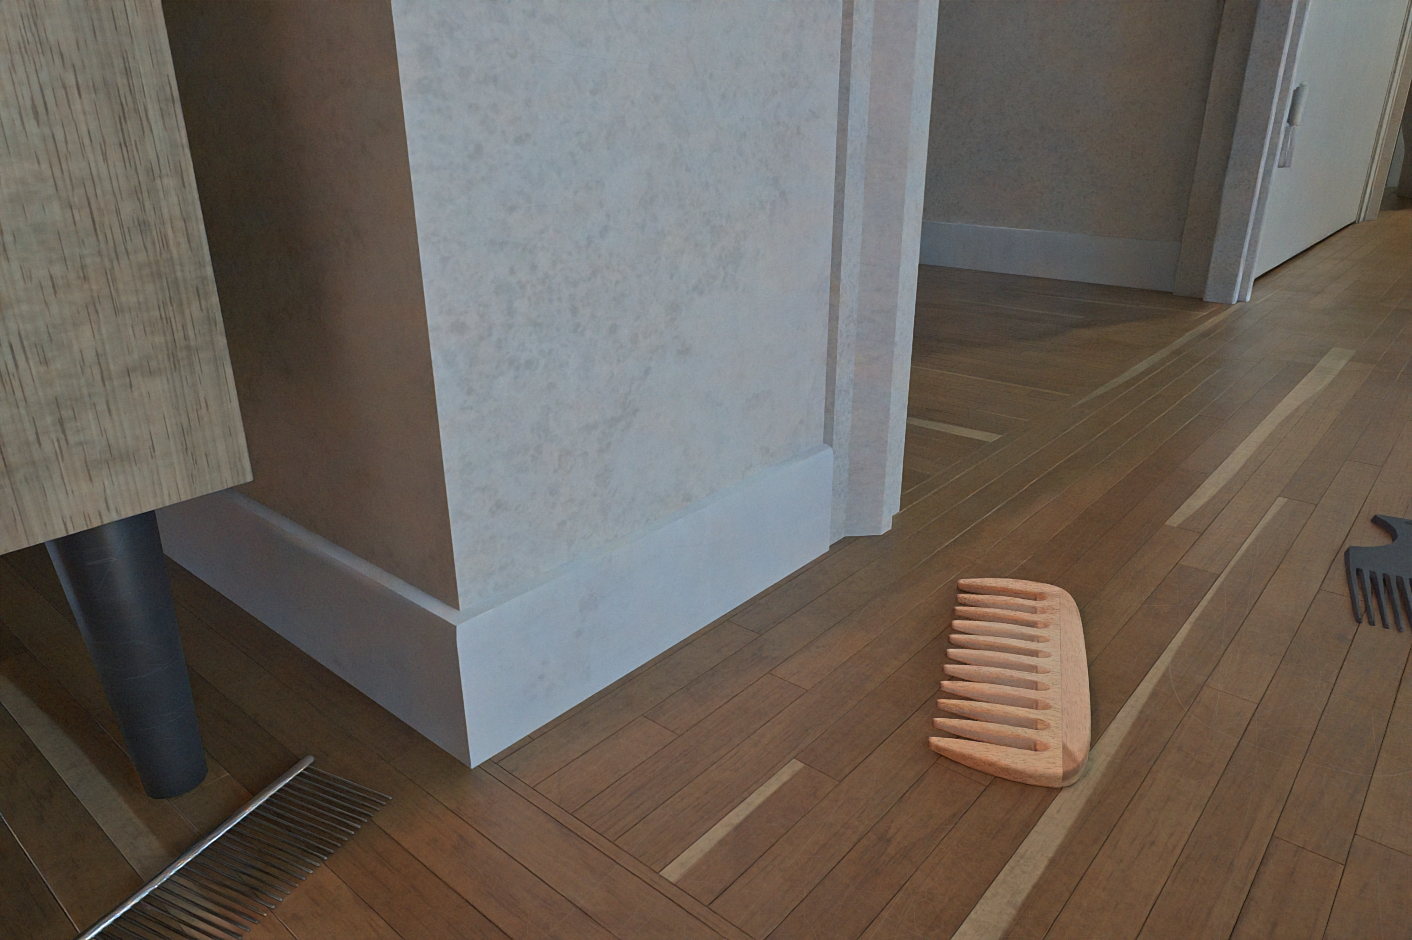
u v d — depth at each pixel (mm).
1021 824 373
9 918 334
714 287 468
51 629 517
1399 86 2017
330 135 355
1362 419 831
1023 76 1430
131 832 373
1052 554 592
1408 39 1970
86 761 413
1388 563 567
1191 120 1302
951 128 1526
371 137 338
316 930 328
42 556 600
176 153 321
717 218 457
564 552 431
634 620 467
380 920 332
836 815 379
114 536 353
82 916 334
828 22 487
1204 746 417
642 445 455
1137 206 1377
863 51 506
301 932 327
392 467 396
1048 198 1457
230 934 325
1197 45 1272
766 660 483
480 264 360
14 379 301
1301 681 462
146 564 365
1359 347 1065
